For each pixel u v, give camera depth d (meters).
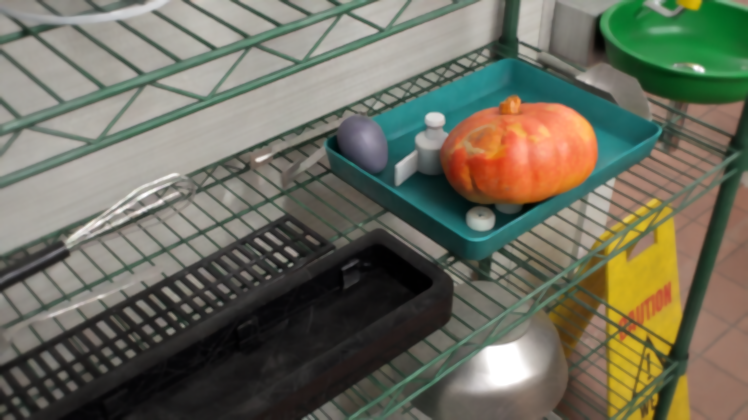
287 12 1.131
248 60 1.124
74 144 1.008
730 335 2.280
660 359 1.824
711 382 2.151
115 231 1.015
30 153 0.976
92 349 0.869
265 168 1.232
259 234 1.016
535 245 1.882
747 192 2.789
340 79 1.252
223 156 1.170
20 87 0.933
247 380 0.834
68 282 1.092
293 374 0.792
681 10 1.356
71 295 0.946
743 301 2.384
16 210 0.997
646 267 1.709
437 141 1.095
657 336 1.460
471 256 0.976
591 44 1.498
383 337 0.833
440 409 1.306
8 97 0.929
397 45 1.300
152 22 1.004
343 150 1.096
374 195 1.066
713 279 2.455
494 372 1.283
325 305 0.917
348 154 1.093
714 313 2.346
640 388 1.797
